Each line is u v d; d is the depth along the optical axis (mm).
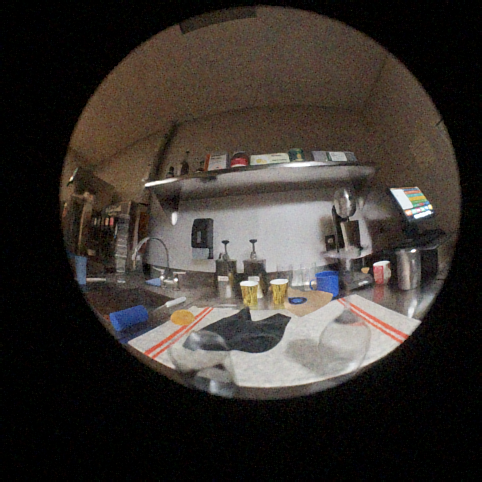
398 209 472
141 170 1134
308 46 593
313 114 1182
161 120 1186
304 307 378
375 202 828
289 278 692
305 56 692
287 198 895
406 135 679
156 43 374
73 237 451
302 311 350
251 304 450
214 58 686
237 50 646
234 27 439
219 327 268
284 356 154
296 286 664
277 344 192
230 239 833
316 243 782
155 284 566
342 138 1049
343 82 878
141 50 363
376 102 894
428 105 331
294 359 140
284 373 106
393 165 922
